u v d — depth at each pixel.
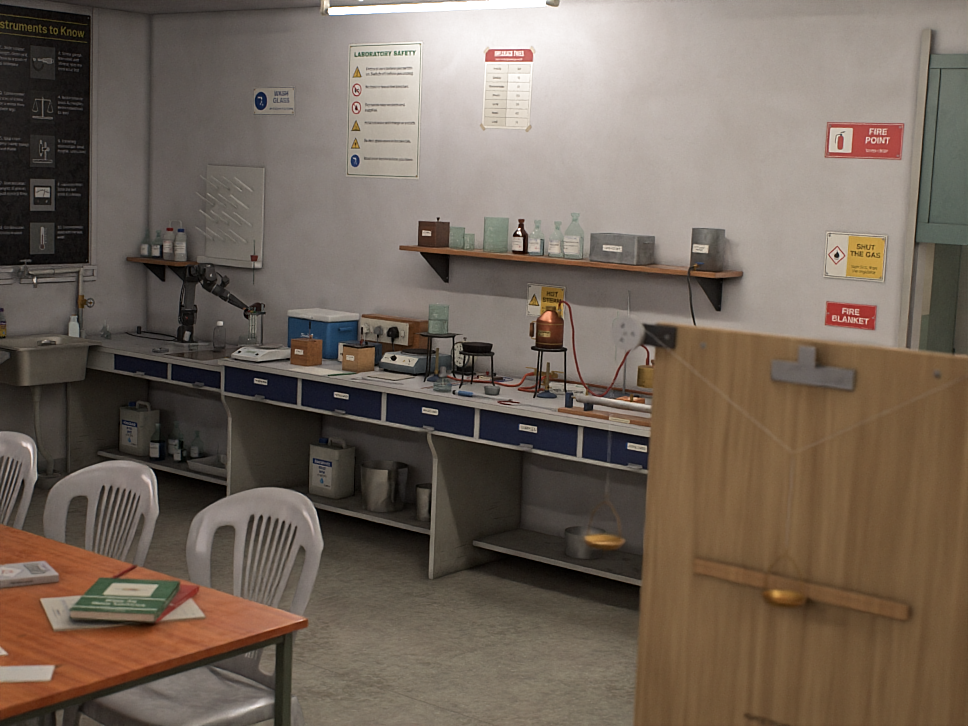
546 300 6.403
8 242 7.342
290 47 7.245
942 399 1.888
